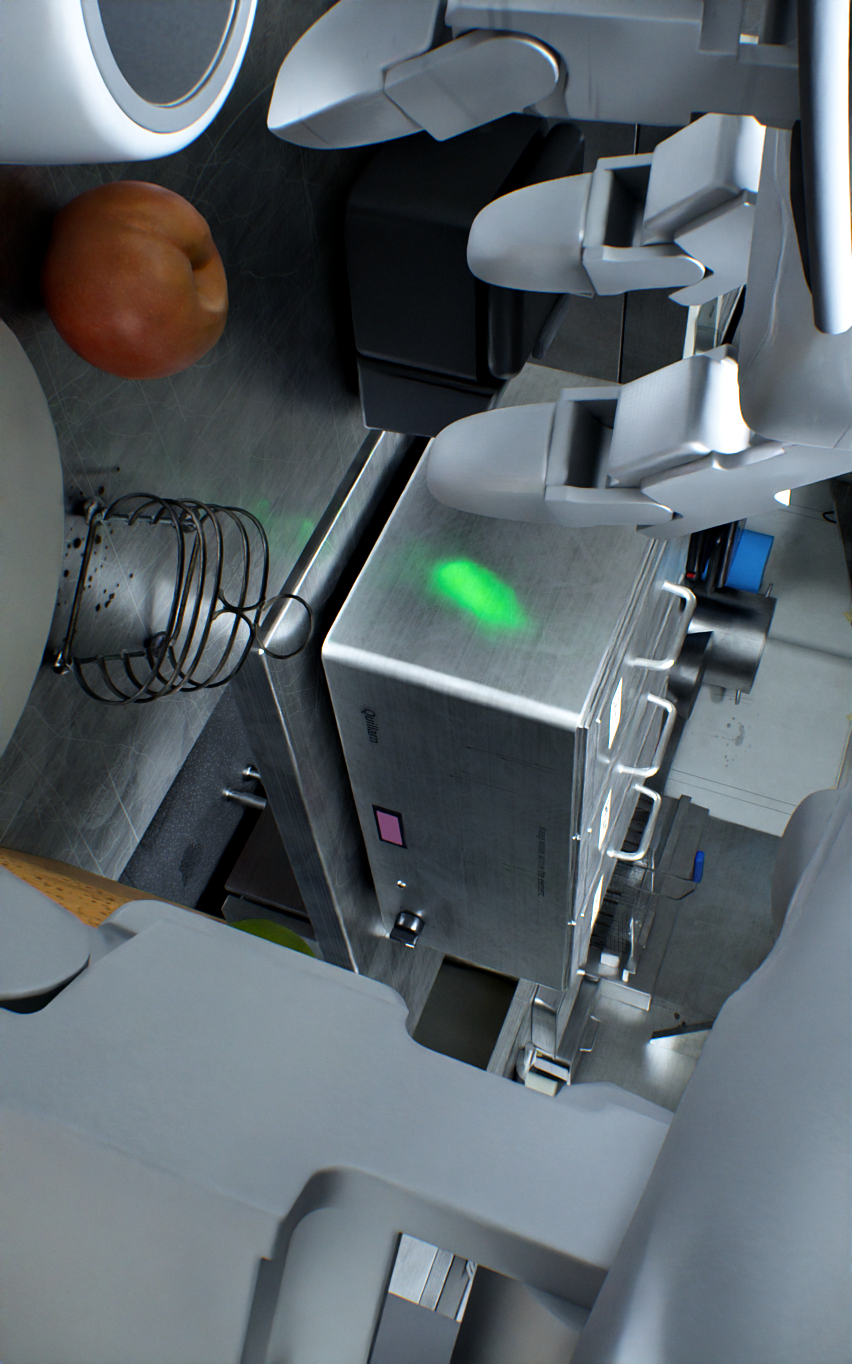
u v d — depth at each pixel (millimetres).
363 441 1001
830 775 4038
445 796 1109
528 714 955
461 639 987
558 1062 3349
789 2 191
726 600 3928
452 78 201
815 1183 65
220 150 686
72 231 541
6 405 555
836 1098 69
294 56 228
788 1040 73
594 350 2637
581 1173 83
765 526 3911
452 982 3736
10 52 337
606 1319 67
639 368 2632
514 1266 79
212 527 799
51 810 711
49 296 551
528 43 191
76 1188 80
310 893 1283
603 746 1036
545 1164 83
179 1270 79
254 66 695
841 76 152
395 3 207
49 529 606
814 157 162
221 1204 77
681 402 252
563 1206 80
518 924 1276
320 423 913
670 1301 63
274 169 747
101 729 738
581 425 283
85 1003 88
